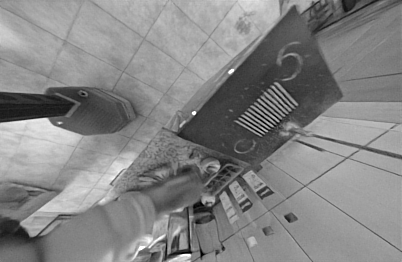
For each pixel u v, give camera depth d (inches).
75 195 51.02
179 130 10.32
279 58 8.23
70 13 25.59
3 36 24.99
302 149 17.19
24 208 38.36
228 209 16.78
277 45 7.77
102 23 27.46
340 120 15.80
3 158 36.87
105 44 29.37
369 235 9.21
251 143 12.09
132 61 32.37
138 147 46.50
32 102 18.73
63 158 41.47
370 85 16.01
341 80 19.84
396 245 8.23
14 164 38.54
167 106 41.01
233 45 36.35
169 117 43.25
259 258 13.25
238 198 16.22
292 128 11.68
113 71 32.47
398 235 8.39
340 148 13.94
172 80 37.20
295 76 9.31
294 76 9.28
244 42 36.67
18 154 37.31
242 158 13.00
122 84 34.52
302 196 13.81
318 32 35.44
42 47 27.10
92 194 53.05
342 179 12.22
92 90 26.45
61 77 30.51
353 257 9.14
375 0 24.41
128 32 29.27
